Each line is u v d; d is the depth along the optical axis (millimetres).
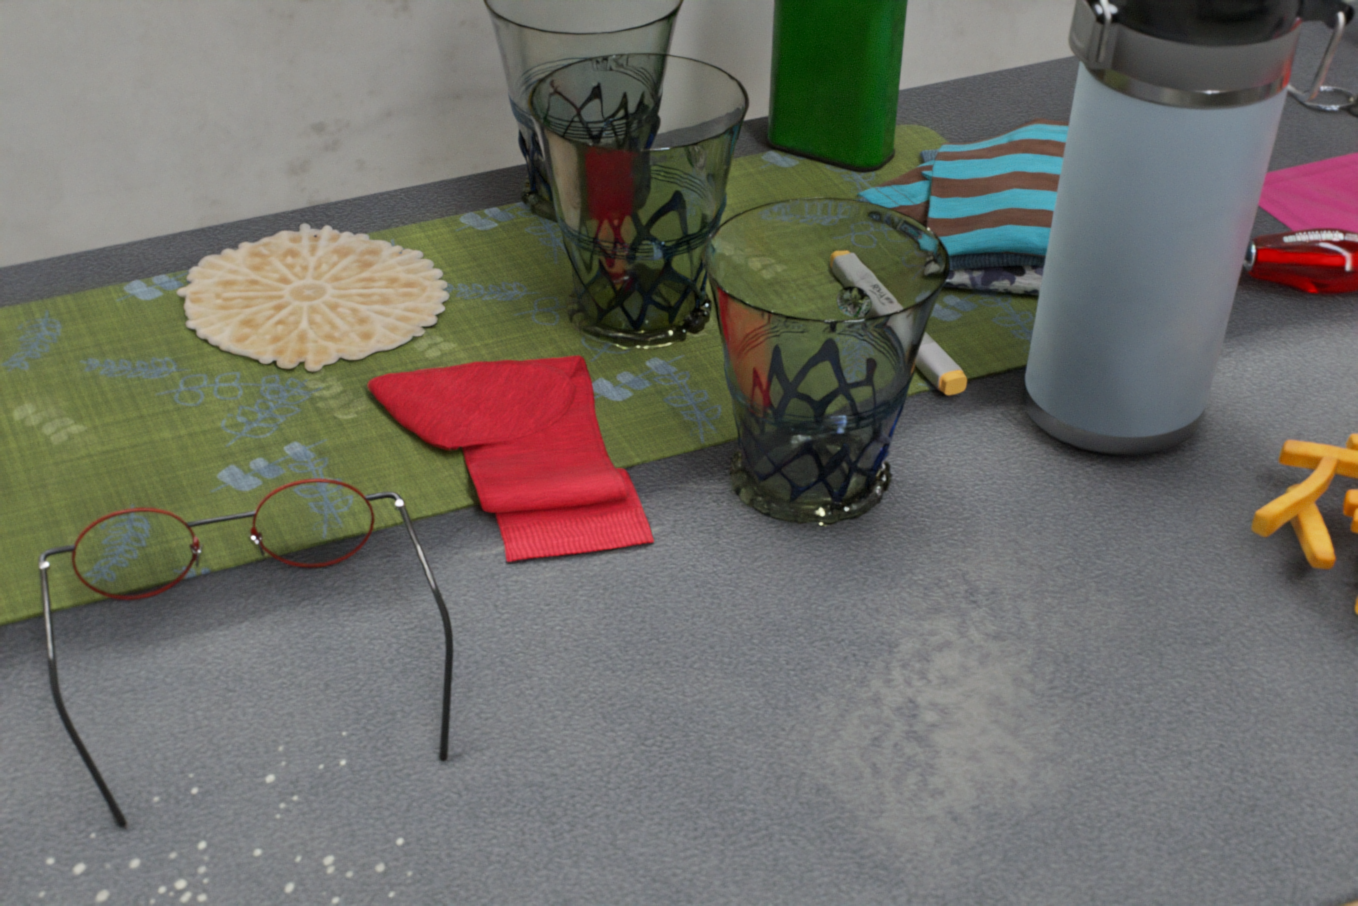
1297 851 739
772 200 1095
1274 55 781
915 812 751
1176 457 924
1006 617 837
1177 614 840
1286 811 754
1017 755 775
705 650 818
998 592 849
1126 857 735
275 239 1051
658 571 856
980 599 845
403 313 997
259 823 742
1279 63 787
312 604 837
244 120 1099
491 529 877
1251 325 1010
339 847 734
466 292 1020
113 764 765
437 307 1002
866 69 1077
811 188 1106
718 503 893
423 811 748
